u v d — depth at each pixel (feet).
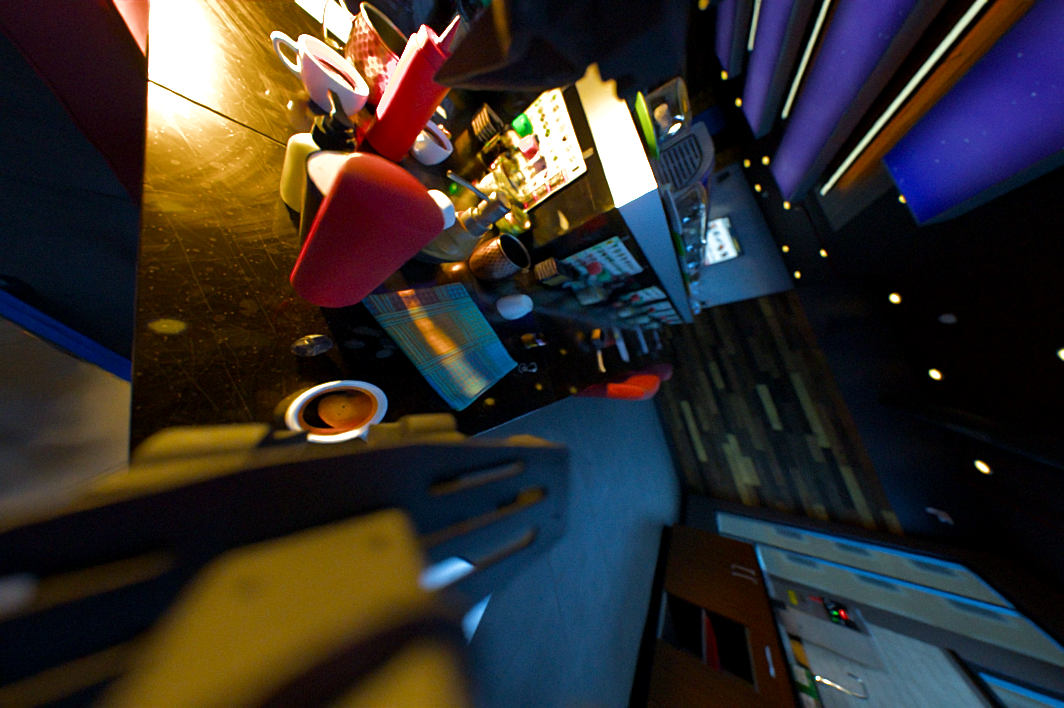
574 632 4.259
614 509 6.748
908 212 7.213
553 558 4.367
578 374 2.210
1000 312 5.923
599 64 0.277
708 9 13.085
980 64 4.122
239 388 0.611
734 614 6.157
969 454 8.036
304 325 0.750
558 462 0.286
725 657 6.152
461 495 0.206
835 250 10.890
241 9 0.863
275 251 0.745
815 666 6.001
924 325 7.983
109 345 1.650
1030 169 4.008
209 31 0.772
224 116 0.743
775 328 11.331
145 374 0.515
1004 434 5.681
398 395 0.911
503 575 0.220
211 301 0.616
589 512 5.717
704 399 13.096
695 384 13.339
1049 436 5.142
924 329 8.033
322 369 0.754
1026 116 3.848
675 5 0.248
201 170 0.669
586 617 4.610
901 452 9.224
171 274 0.579
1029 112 3.806
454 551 0.196
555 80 0.374
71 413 0.548
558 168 1.717
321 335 0.731
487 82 0.391
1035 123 3.788
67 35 0.657
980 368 6.797
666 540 9.025
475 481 0.222
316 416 0.612
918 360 8.679
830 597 7.487
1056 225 4.629
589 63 0.345
